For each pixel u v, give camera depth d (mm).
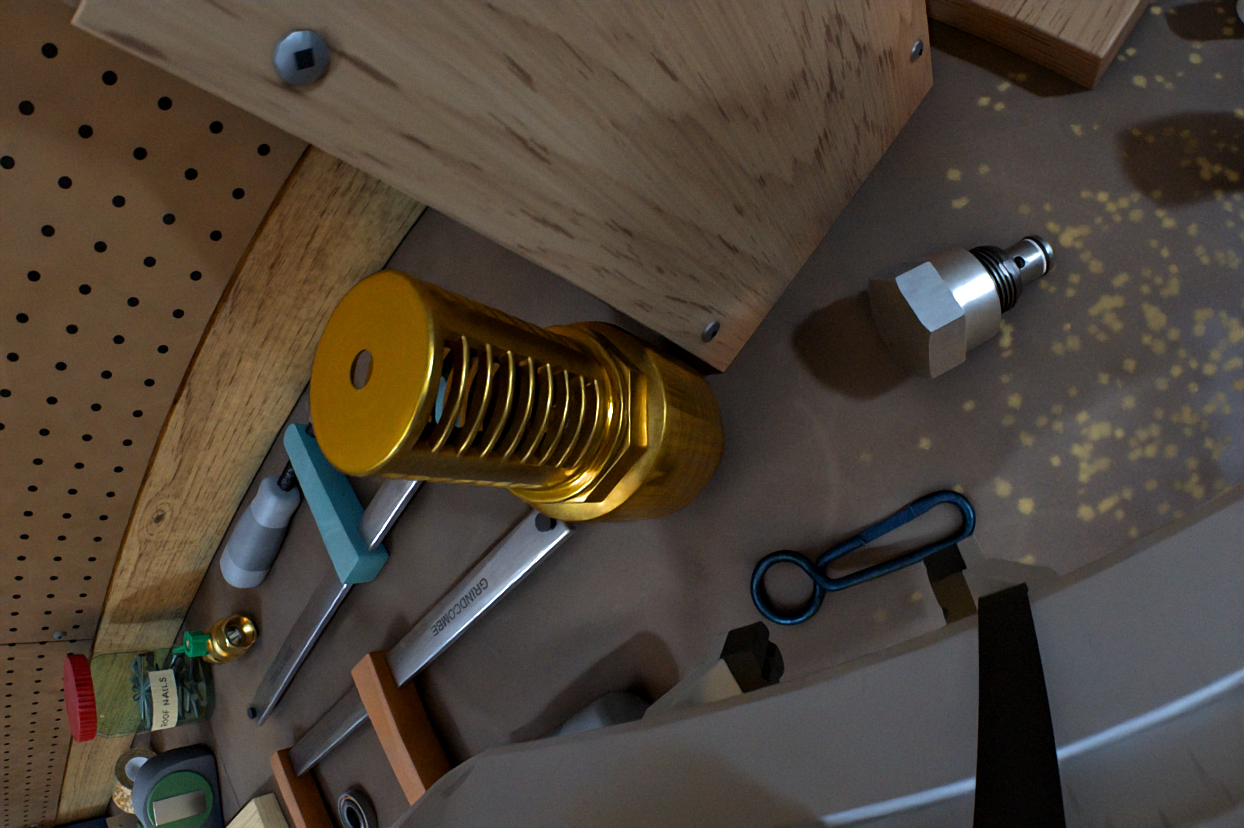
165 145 188
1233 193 125
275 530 322
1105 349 144
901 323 154
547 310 252
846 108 151
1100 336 145
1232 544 58
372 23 62
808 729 83
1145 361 137
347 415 102
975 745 61
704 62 105
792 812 68
